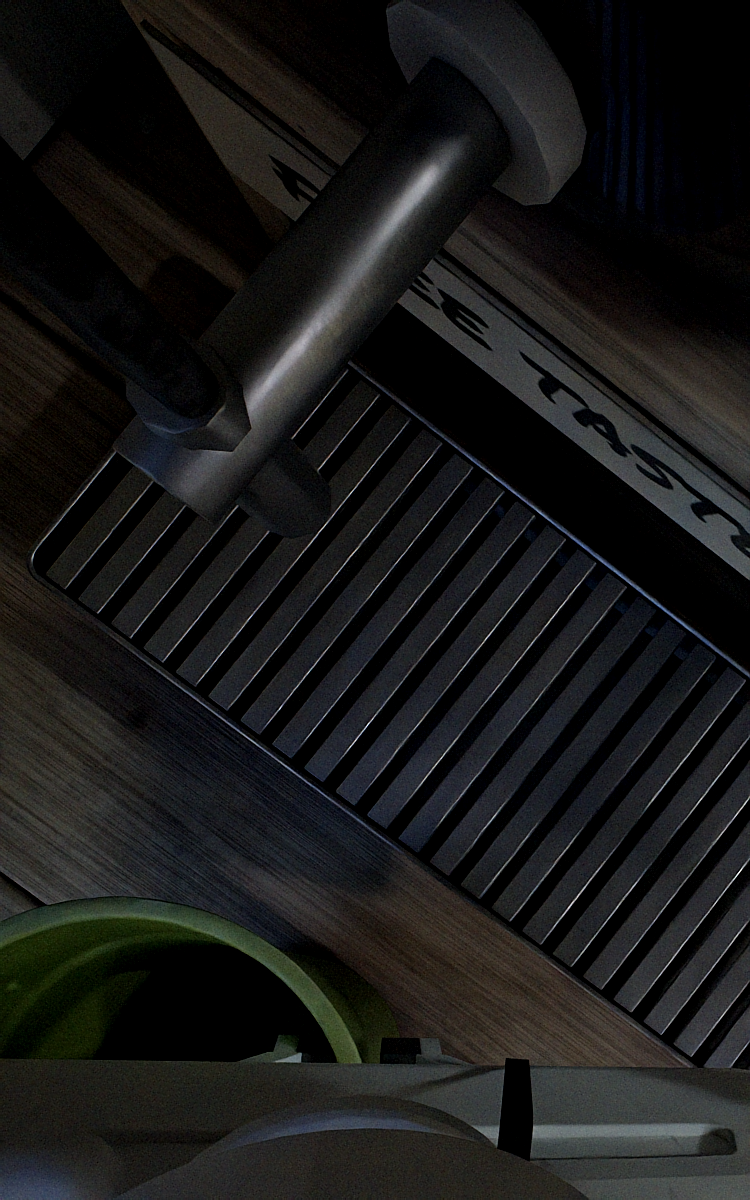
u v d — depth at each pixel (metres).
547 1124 0.185
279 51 0.185
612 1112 0.196
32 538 0.325
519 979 0.338
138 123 0.325
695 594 0.342
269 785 0.331
